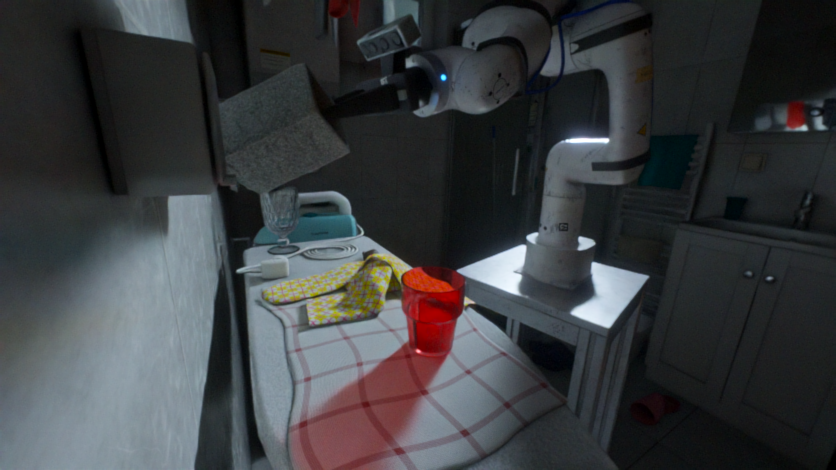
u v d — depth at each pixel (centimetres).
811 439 111.4
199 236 46.2
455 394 32.8
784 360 115.8
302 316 47.0
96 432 12.5
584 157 55.5
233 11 147.8
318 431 28.0
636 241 185.0
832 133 127.4
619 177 52.2
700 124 163.1
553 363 167.1
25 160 10.0
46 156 11.2
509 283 62.3
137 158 16.2
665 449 122.4
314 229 88.1
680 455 120.1
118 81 15.2
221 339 60.1
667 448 122.9
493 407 31.3
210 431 37.6
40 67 11.4
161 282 23.8
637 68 44.2
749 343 123.0
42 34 11.7
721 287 129.4
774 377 118.5
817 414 110.1
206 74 17.3
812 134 131.9
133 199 19.7
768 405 120.6
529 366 37.7
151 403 18.9
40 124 11.0
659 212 183.0
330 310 47.4
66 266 11.6
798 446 117.6
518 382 34.8
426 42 213.3
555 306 53.4
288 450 26.3
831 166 128.4
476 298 64.7
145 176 16.5
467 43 45.5
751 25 144.1
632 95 45.6
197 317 37.3
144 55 15.5
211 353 45.3
